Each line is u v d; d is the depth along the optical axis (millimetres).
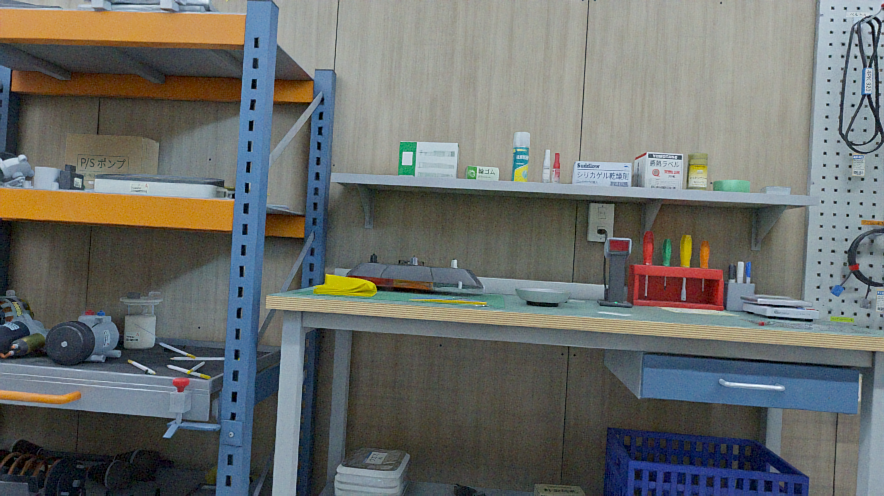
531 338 1415
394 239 2037
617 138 1976
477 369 2004
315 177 2051
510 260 2001
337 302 1409
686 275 1828
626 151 1973
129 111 2130
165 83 2060
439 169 1913
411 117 2039
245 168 1456
